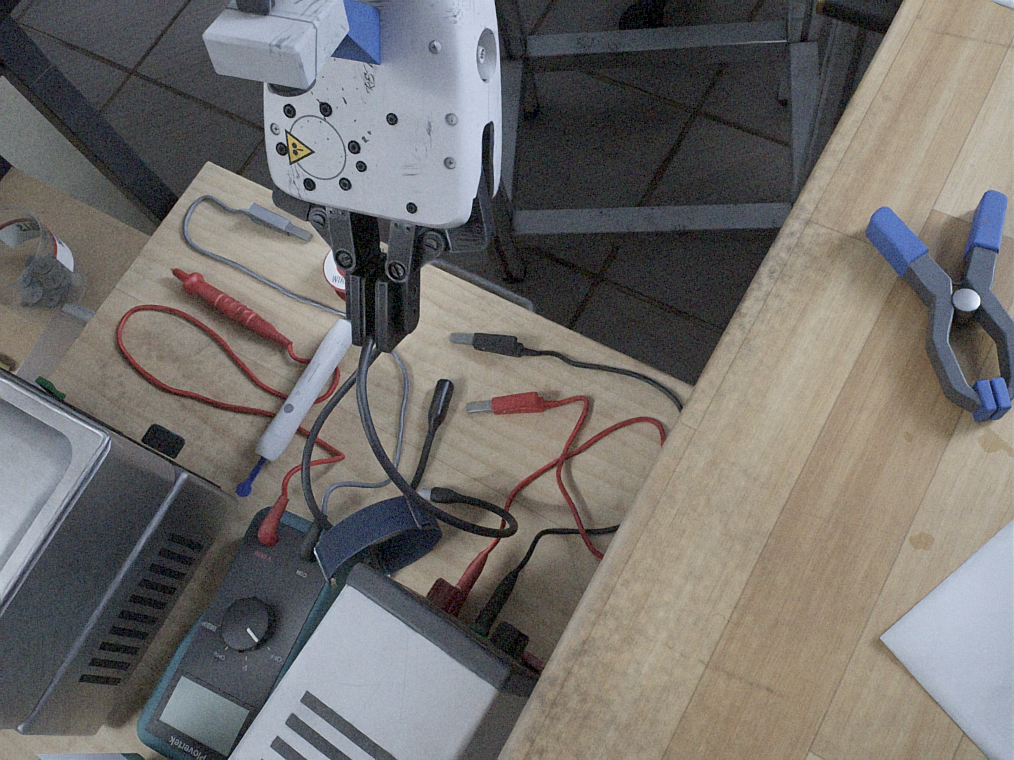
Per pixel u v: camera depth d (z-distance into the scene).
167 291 0.676
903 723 0.305
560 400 0.591
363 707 0.399
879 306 0.357
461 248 0.418
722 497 0.341
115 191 1.253
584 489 0.571
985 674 0.306
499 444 0.591
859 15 0.618
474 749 0.405
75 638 0.502
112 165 0.679
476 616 0.554
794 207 0.379
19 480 0.461
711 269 1.258
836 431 0.343
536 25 1.459
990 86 0.383
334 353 0.613
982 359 0.343
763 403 0.351
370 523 0.509
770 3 1.397
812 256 0.369
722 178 1.305
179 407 0.639
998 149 0.372
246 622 0.530
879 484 0.333
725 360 0.359
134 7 1.617
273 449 0.596
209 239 0.686
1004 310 0.336
